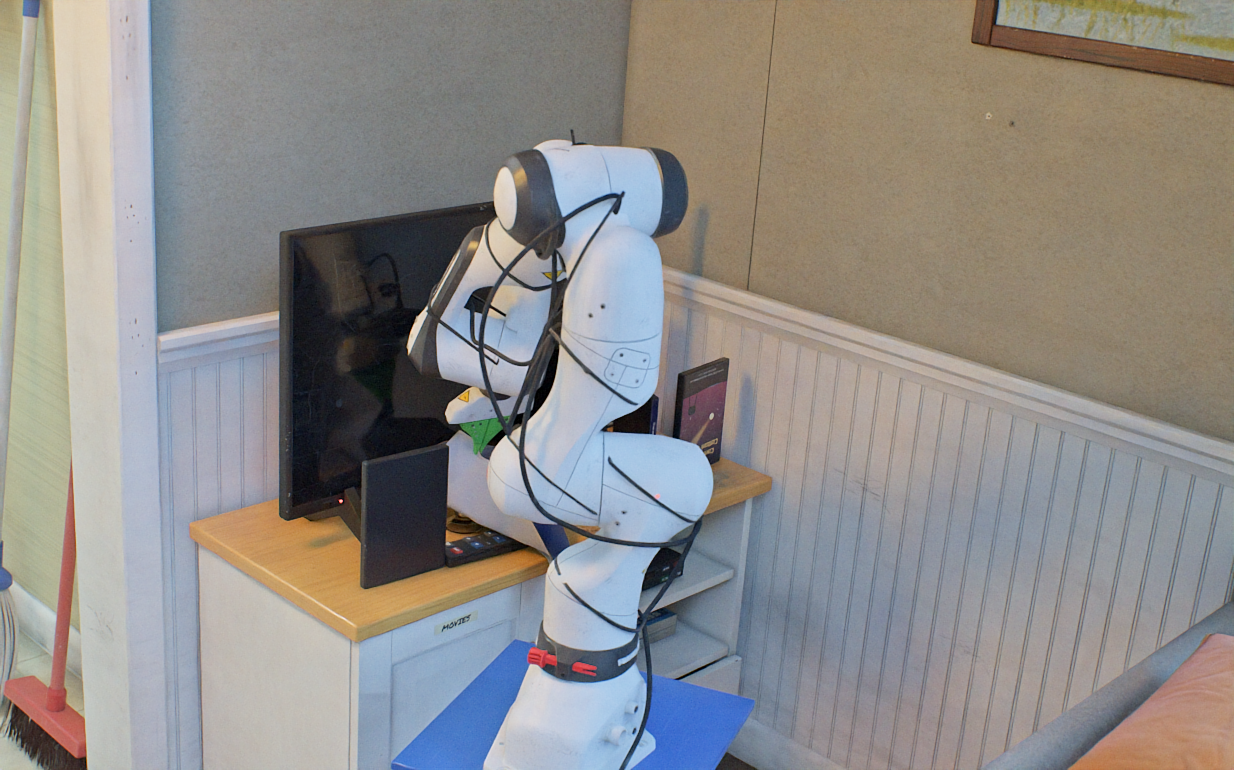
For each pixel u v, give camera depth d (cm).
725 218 268.9
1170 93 209.5
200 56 217.5
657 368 173.7
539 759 178.7
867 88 243.6
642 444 177.8
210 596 236.0
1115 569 227.9
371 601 214.4
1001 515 240.1
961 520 245.4
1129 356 220.9
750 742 285.9
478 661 228.4
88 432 230.7
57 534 296.9
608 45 273.6
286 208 234.9
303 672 221.2
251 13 221.4
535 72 263.2
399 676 218.3
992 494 240.5
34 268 282.8
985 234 233.7
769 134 258.8
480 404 222.5
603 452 178.2
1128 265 218.4
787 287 262.1
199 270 227.0
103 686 243.5
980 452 240.7
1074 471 229.8
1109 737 155.7
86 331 225.2
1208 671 164.3
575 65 269.3
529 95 263.6
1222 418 212.8
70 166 219.4
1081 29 215.7
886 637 260.3
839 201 251.4
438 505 221.6
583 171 169.5
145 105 211.7
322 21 230.2
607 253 165.9
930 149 237.6
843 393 257.2
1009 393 234.0
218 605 234.8
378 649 213.0
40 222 277.8
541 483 174.9
